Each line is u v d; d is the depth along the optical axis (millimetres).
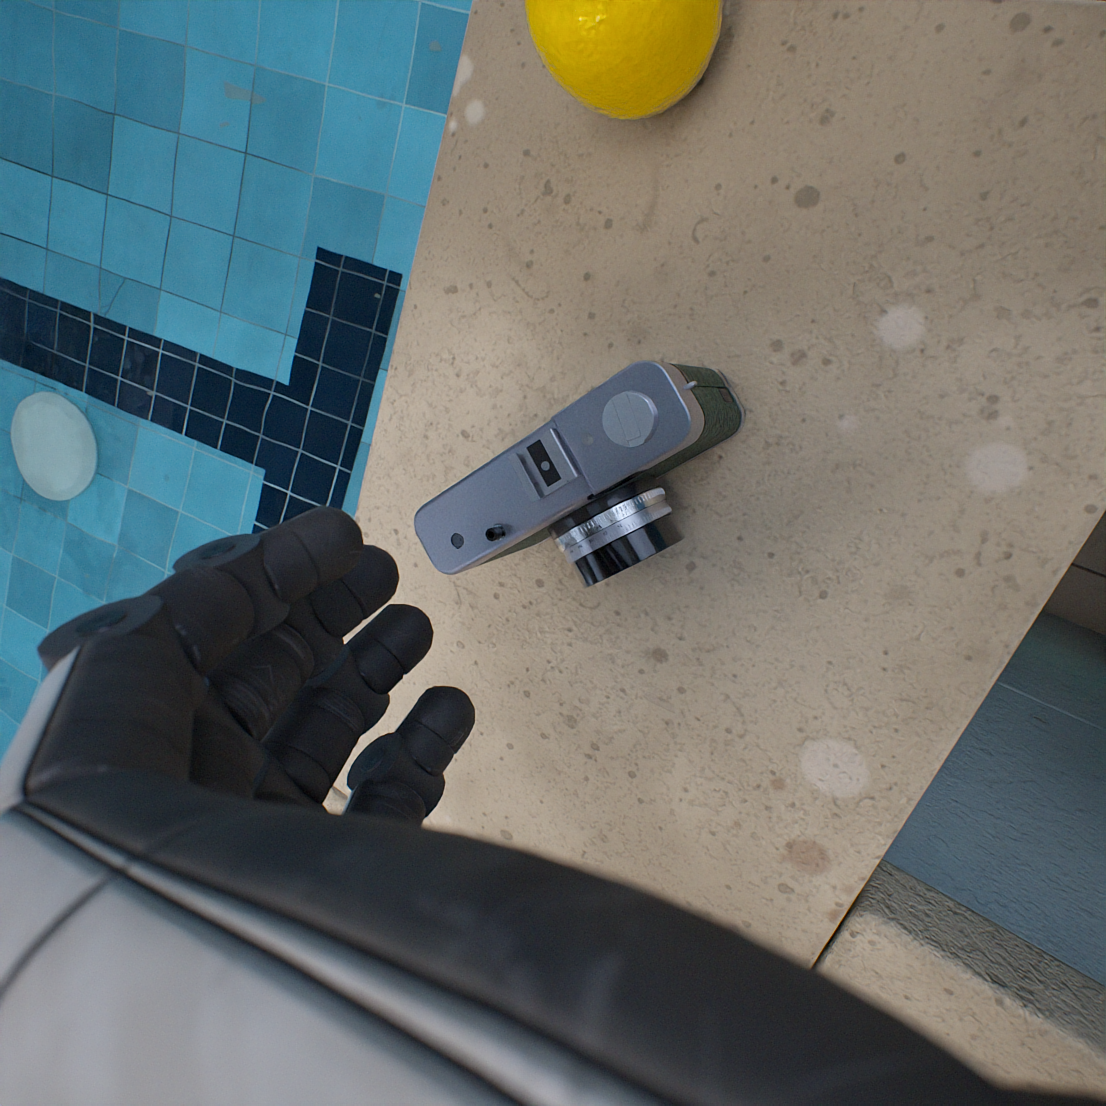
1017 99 209
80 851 58
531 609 327
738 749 290
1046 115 207
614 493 244
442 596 351
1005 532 231
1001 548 232
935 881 347
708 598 285
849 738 267
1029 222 213
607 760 322
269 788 158
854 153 232
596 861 335
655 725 307
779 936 296
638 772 315
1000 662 240
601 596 308
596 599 309
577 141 276
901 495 244
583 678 320
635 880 326
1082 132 204
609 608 307
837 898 281
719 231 257
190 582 129
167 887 50
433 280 320
